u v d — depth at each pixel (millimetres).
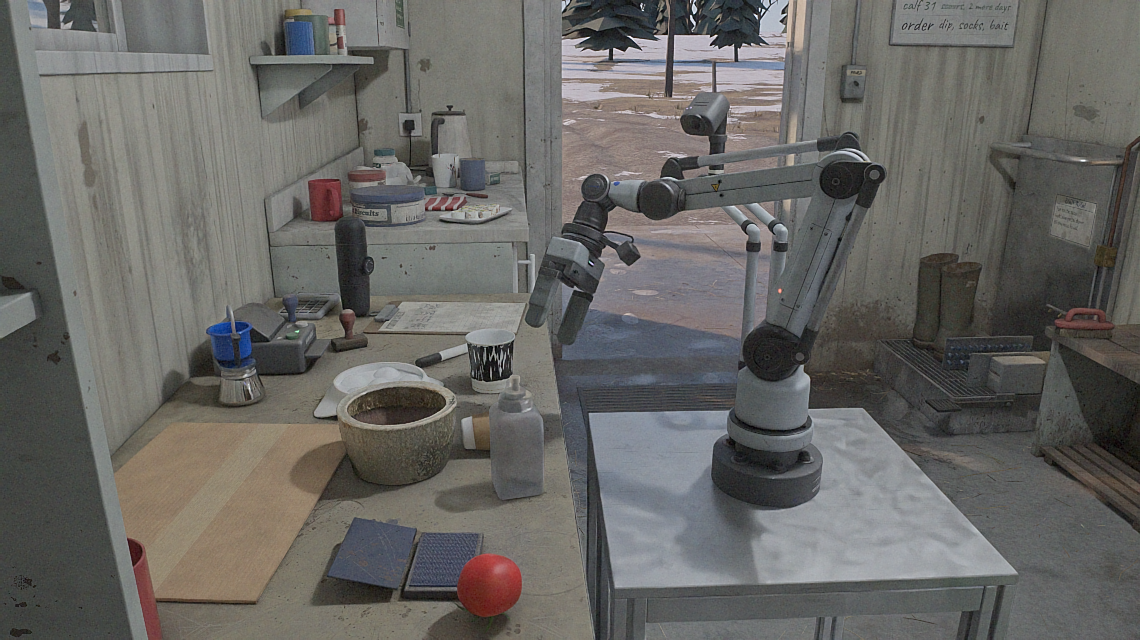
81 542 479
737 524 1060
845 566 969
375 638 760
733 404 3120
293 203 2043
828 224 1008
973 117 3183
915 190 3258
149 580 730
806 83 3086
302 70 1819
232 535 918
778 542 1019
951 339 3038
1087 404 2643
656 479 1177
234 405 1272
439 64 2979
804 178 1042
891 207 3273
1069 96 2958
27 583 486
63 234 436
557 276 1103
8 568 481
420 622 783
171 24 1492
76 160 1043
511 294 1907
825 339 3431
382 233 1895
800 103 3117
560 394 3229
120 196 1164
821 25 3017
